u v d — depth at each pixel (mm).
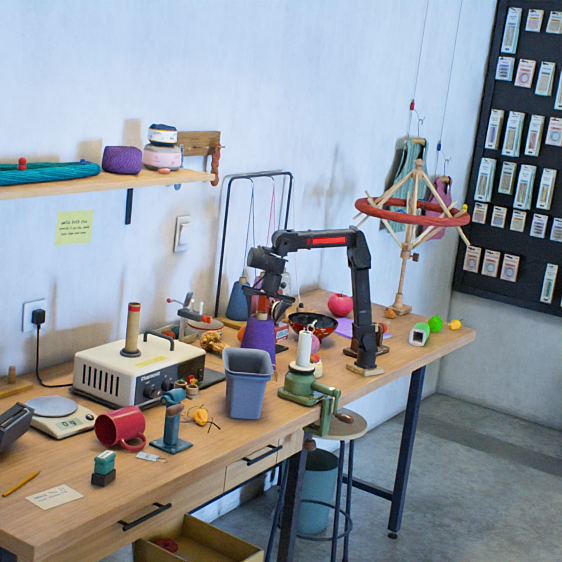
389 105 4326
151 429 2501
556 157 5038
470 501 4286
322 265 4139
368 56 4063
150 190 3072
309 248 2971
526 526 4113
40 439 2367
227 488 2674
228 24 3216
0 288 2636
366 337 3077
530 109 5077
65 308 2868
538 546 3953
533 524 4139
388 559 3715
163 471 2273
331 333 3344
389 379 3174
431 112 4716
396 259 4761
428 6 4429
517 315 5305
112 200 2934
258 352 2780
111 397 2598
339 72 3893
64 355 2910
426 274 5124
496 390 5434
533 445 5008
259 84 3444
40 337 2807
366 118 4172
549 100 5016
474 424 5203
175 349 2773
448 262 5348
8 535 1930
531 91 5061
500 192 5184
